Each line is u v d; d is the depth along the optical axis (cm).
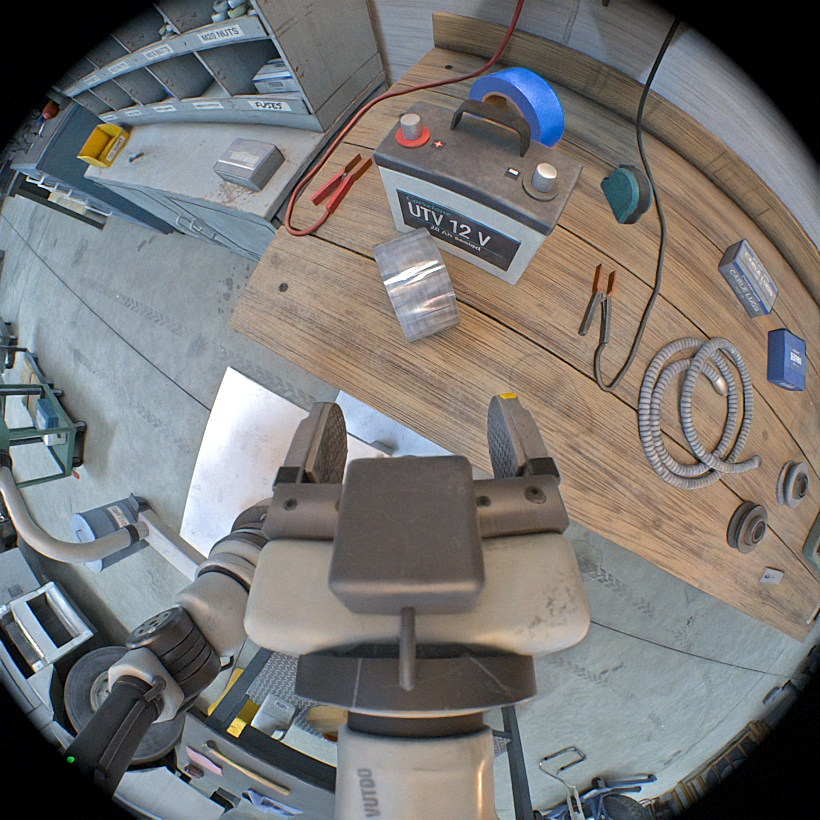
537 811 137.7
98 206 107.5
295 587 7.2
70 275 155.6
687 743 117.4
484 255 32.2
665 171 31.0
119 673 12.9
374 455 44.5
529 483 9.3
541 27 23.6
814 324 27.4
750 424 30.8
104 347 150.6
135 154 53.4
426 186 24.2
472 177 21.1
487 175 21.0
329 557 7.8
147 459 149.3
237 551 33.0
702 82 16.3
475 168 21.0
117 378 149.7
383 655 5.8
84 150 48.4
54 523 177.6
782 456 31.0
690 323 33.0
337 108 44.2
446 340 37.5
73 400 159.0
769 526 32.0
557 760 132.8
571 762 131.6
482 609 6.5
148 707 11.5
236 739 61.9
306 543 8.3
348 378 39.2
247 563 31.7
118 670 13.0
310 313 39.3
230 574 29.9
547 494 8.9
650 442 33.5
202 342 139.2
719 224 30.3
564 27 21.6
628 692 123.8
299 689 5.6
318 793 54.4
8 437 88.5
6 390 111.8
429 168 21.5
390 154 21.7
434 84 33.9
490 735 5.3
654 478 35.1
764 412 31.5
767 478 31.8
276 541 8.4
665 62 17.6
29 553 201.2
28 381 155.9
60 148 44.5
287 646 6.2
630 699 123.8
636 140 31.1
